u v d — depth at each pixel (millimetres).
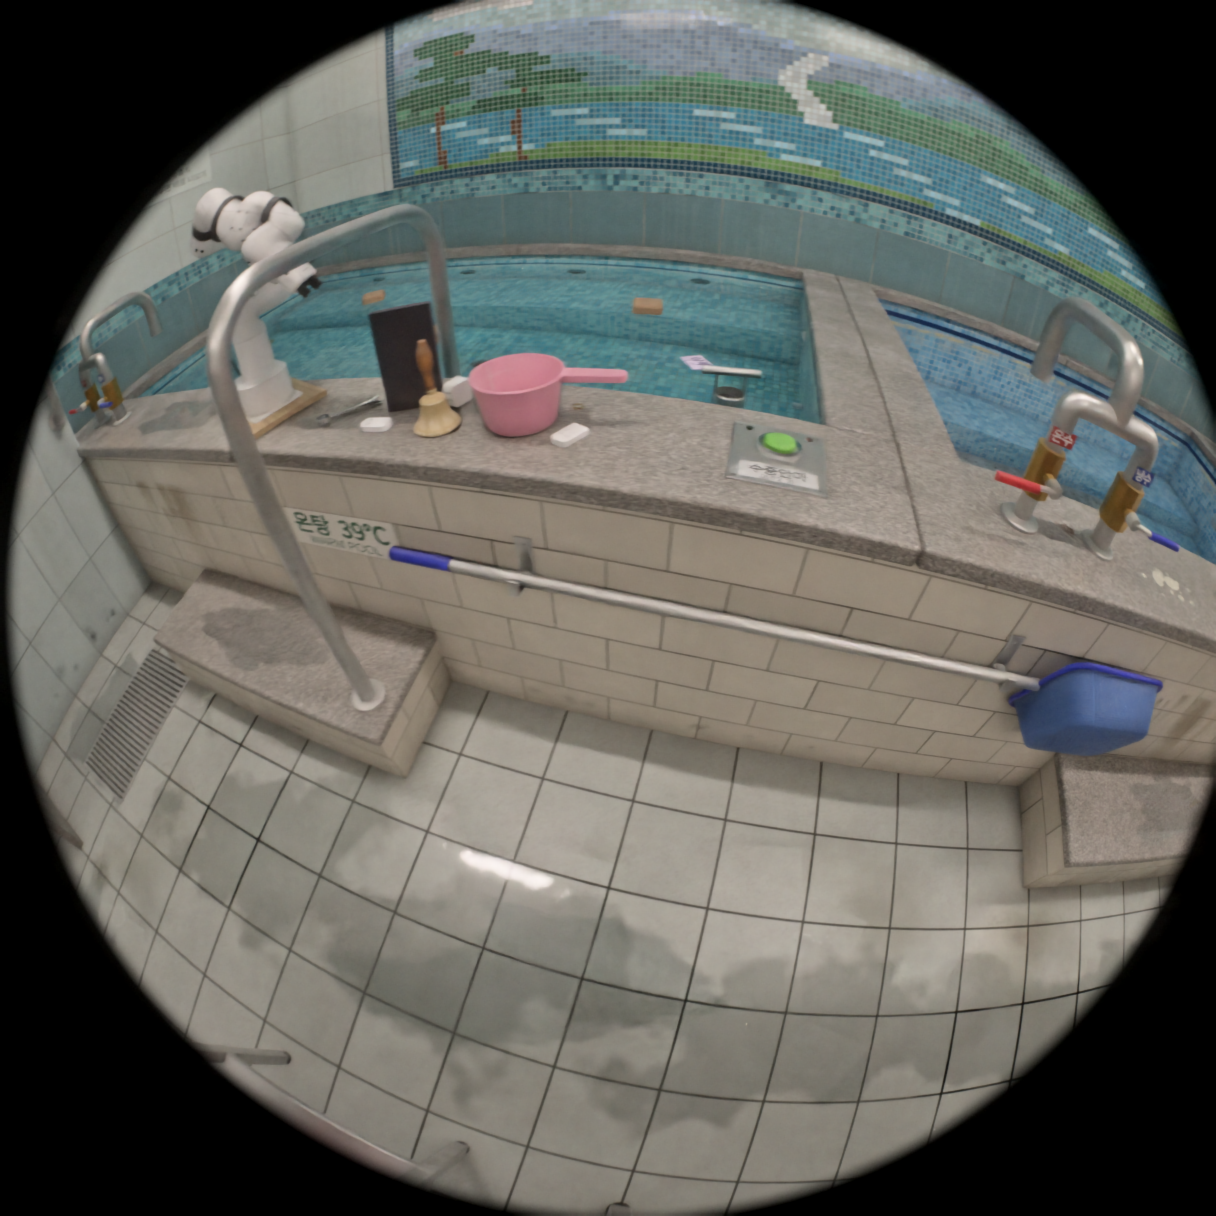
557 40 1210
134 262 1117
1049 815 912
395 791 1119
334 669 1094
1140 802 808
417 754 1185
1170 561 706
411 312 787
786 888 988
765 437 820
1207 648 587
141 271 1174
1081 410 557
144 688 1233
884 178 1387
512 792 1135
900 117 1168
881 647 814
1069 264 1294
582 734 1236
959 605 759
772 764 1183
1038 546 704
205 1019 655
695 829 1084
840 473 796
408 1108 636
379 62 1274
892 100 1125
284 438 888
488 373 858
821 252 1702
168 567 1413
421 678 1161
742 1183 541
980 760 1043
